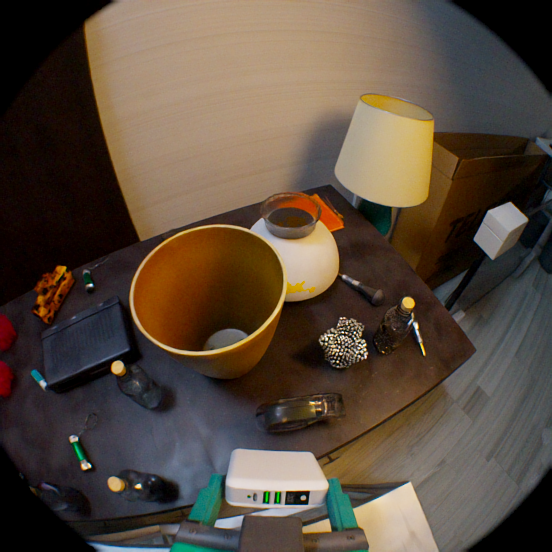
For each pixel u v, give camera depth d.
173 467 0.288
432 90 0.626
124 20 0.261
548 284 1.286
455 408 0.909
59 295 0.421
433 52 0.520
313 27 0.407
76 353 0.341
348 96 0.568
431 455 0.805
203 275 0.353
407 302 0.321
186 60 0.378
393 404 0.343
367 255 0.505
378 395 0.352
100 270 0.481
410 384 0.359
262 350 0.286
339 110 0.590
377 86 0.569
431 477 0.751
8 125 0.255
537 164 0.919
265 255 0.308
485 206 0.914
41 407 0.307
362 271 0.482
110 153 0.439
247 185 0.648
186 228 0.546
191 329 0.370
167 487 0.270
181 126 0.474
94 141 0.386
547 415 0.800
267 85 0.482
